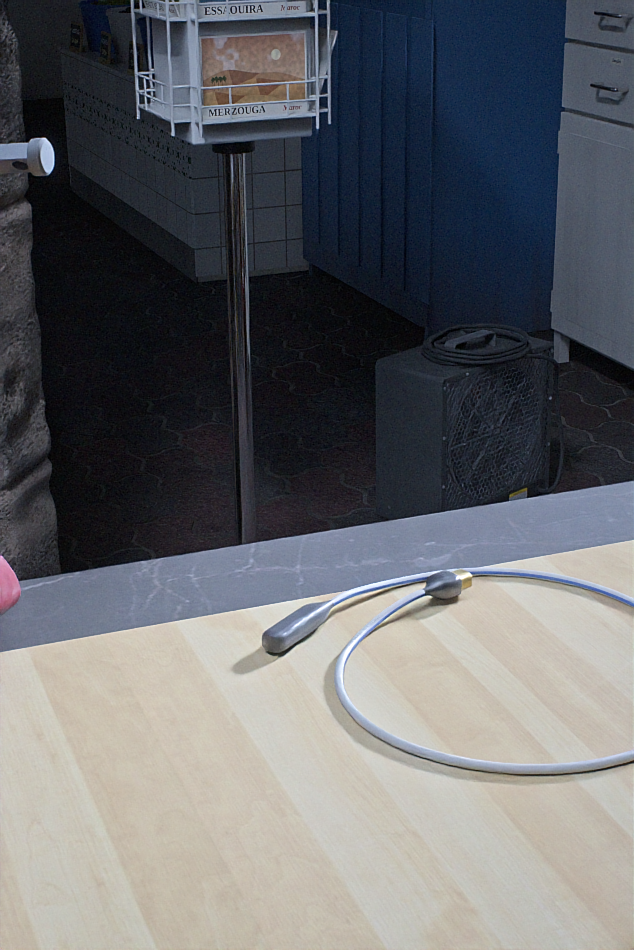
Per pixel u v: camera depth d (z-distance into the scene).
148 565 0.690
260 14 1.991
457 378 2.619
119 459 3.107
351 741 0.545
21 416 1.909
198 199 4.329
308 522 2.796
